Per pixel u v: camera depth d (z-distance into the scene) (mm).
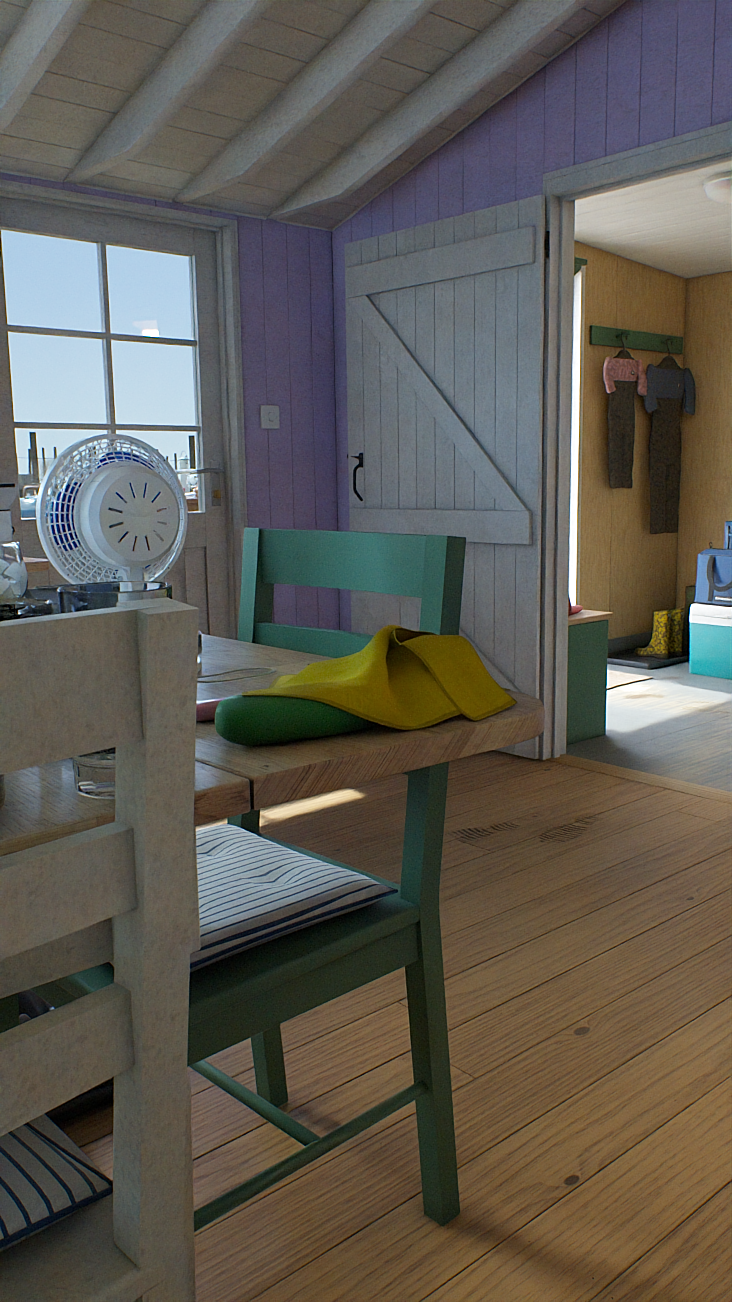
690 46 2924
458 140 3586
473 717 969
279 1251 1343
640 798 3186
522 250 3358
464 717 984
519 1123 1600
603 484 5452
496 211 3440
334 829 2950
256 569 1505
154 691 603
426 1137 1369
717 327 5626
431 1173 1378
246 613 1523
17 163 3241
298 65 3043
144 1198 689
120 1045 658
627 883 2528
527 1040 1835
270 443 4042
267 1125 1606
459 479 3697
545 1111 1629
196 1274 1307
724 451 5683
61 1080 626
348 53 2916
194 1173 1497
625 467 5441
